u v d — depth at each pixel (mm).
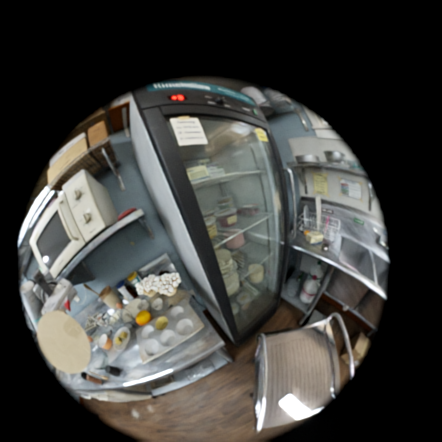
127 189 585
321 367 128
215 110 137
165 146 166
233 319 579
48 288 102
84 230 283
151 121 110
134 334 455
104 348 392
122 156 443
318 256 444
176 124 144
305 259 1002
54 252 212
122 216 369
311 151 321
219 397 576
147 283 625
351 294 273
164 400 590
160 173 241
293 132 305
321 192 492
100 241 329
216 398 572
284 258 635
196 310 487
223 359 742
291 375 176
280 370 211
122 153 429
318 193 525
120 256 741
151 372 284
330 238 505
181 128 156
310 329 261
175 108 104
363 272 254
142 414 378
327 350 158
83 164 209
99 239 324
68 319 103
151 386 581
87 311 656
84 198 235
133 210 385
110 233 341
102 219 317
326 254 437
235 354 913
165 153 175
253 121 189
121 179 526
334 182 323
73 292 168
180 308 494
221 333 1163
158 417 383
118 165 458
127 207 640
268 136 252
